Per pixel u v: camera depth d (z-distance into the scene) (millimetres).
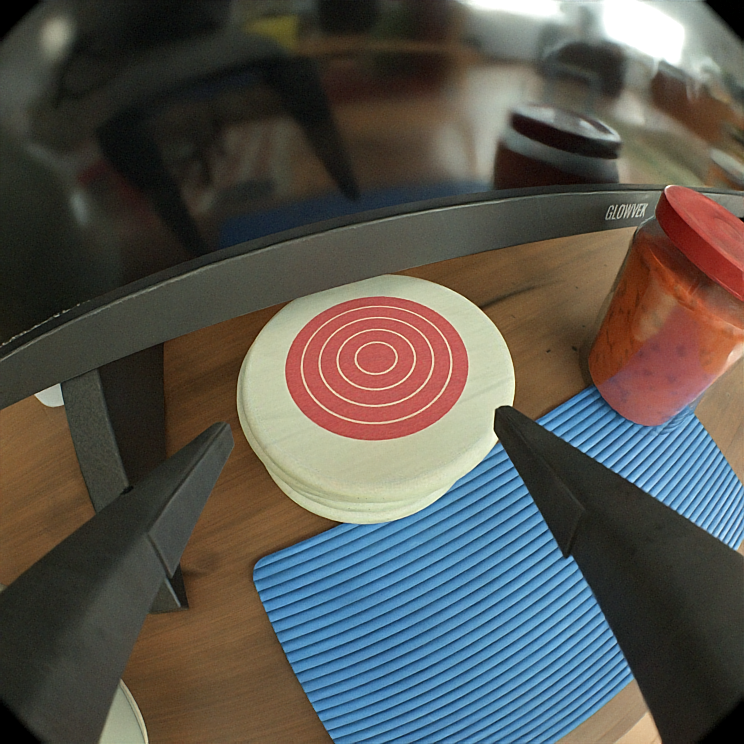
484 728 90
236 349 205
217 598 128
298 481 114
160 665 106
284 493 156
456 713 95
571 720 85
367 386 128
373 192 108
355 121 87
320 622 121
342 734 92
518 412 96
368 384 128
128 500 62
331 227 114
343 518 139
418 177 108
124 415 131
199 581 132
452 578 129
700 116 105
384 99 84
